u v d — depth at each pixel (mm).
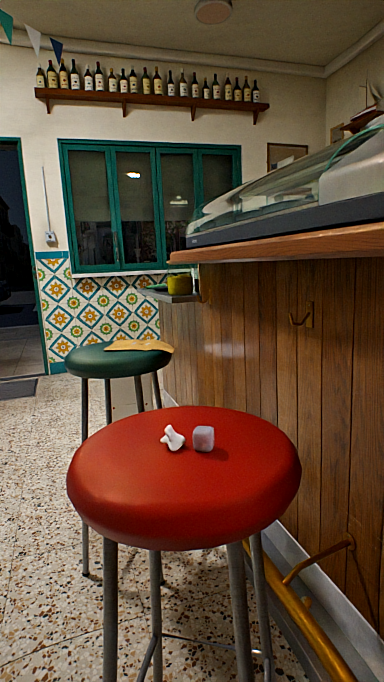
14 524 1645
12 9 3106
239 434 623
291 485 519
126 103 3722
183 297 1919
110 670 589
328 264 996
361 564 994
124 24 3289
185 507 456
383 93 3592
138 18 3219
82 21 3230
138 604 1227
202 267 1852
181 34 3472
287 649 1062
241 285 1474
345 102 4051
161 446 591
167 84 3733
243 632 527
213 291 1750
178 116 3884
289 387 1231
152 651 801
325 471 1102
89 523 498
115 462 558
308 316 1083
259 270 1333
